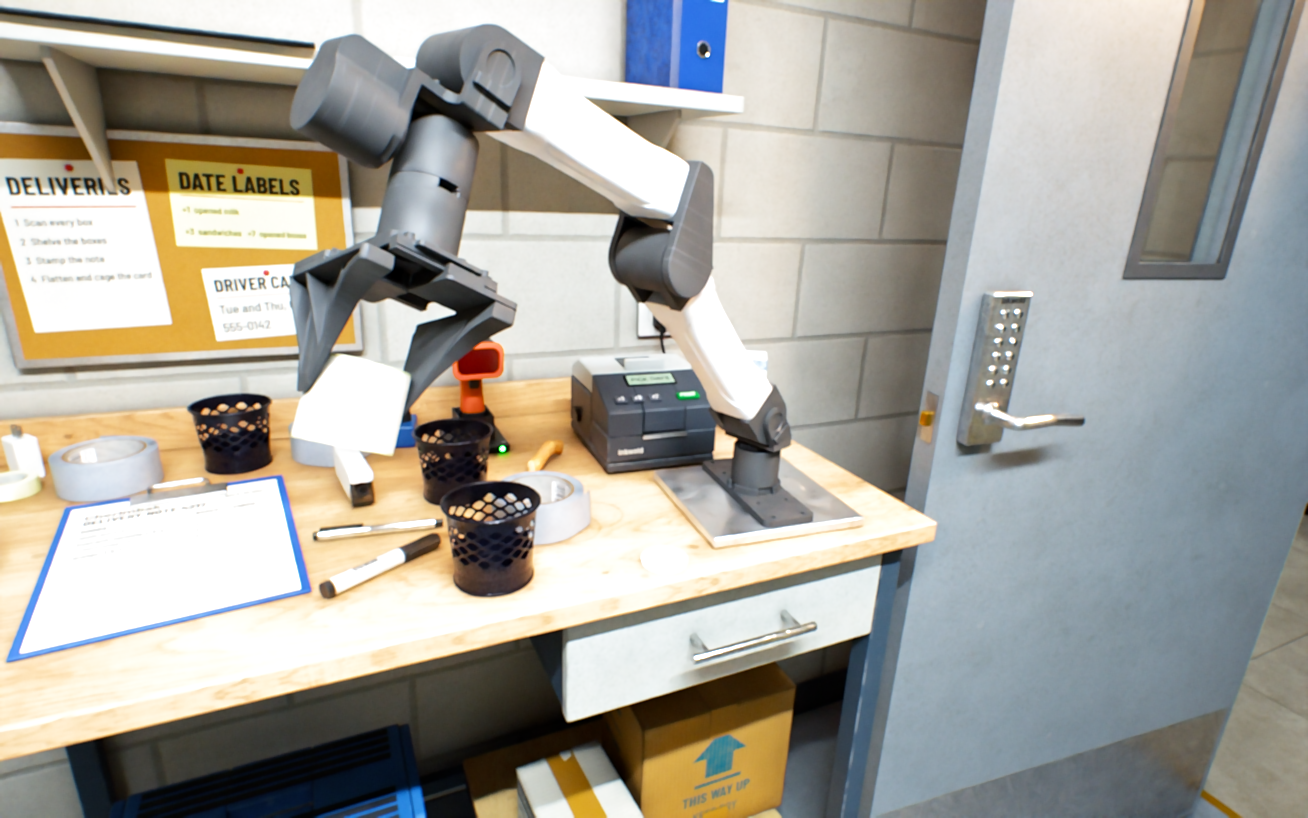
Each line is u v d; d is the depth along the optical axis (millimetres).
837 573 905
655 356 1141
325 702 1264
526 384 1229
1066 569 1172
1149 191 972
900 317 1592
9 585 686
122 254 929
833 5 1289
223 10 914
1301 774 1738
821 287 1470
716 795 1240
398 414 508
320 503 884
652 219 718
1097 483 1131
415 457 1039
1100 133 916
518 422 1208
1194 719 1470
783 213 1376
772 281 1412
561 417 1243
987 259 916
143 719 558
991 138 861
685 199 661
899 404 1675
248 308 1011
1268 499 1313
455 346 516
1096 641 1265
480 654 1375
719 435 1194
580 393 1107
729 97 1018
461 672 1369
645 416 998
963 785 1262
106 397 984
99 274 925
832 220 1431
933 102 1453
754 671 1271
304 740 1268
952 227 929
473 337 516
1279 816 1614
